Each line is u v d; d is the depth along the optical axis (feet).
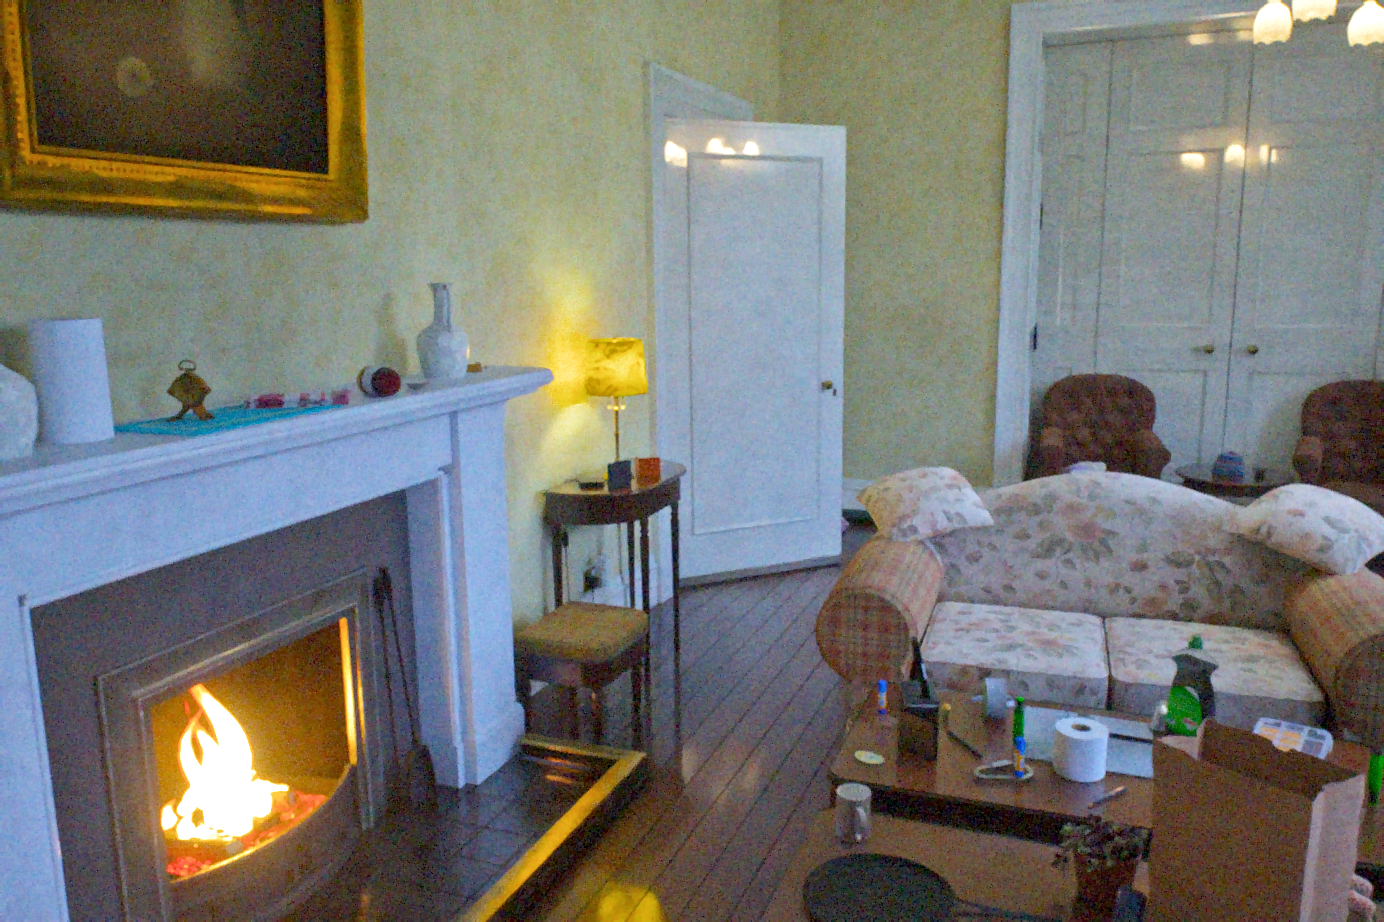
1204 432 20.335
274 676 9.770
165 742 9.028
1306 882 5.218
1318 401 19.065
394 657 10.294
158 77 7.483
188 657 7.927
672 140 16.064
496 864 9.327
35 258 6.884
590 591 14.584
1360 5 17.347
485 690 10.861
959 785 7.753
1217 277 19.806
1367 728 8.912
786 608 16.255
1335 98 18.682
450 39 10.918
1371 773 7.328
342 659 9.635
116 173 7.222
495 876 9.139
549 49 12.771
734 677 13.580
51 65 6.742
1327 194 18.971
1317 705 9.275
